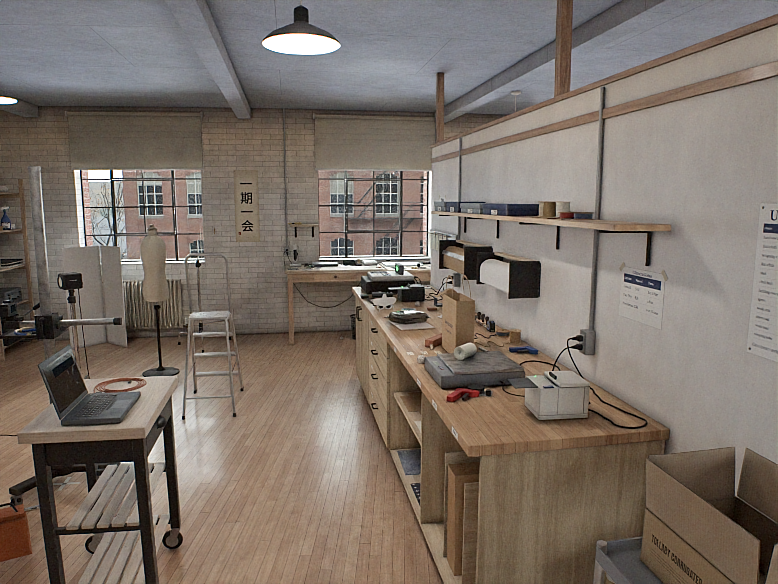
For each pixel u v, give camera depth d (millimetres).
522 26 3758
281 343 7050
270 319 7566
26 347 6788
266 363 6179
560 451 1971
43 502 2174
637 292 2206
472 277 3818
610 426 2054
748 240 1647
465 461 2561
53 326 3299
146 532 2262
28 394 5118
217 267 7349
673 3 2878
